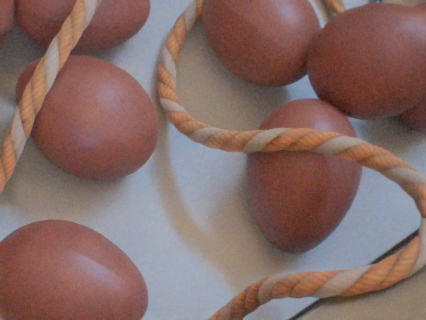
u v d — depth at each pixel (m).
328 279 0.287
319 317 0.285
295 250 0.377
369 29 0.350
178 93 0.429
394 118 0.431
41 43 0.404
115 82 0.366
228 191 0.409
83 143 0.361
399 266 0.277
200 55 0.439
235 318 0.341
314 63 0.373
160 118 0.423
